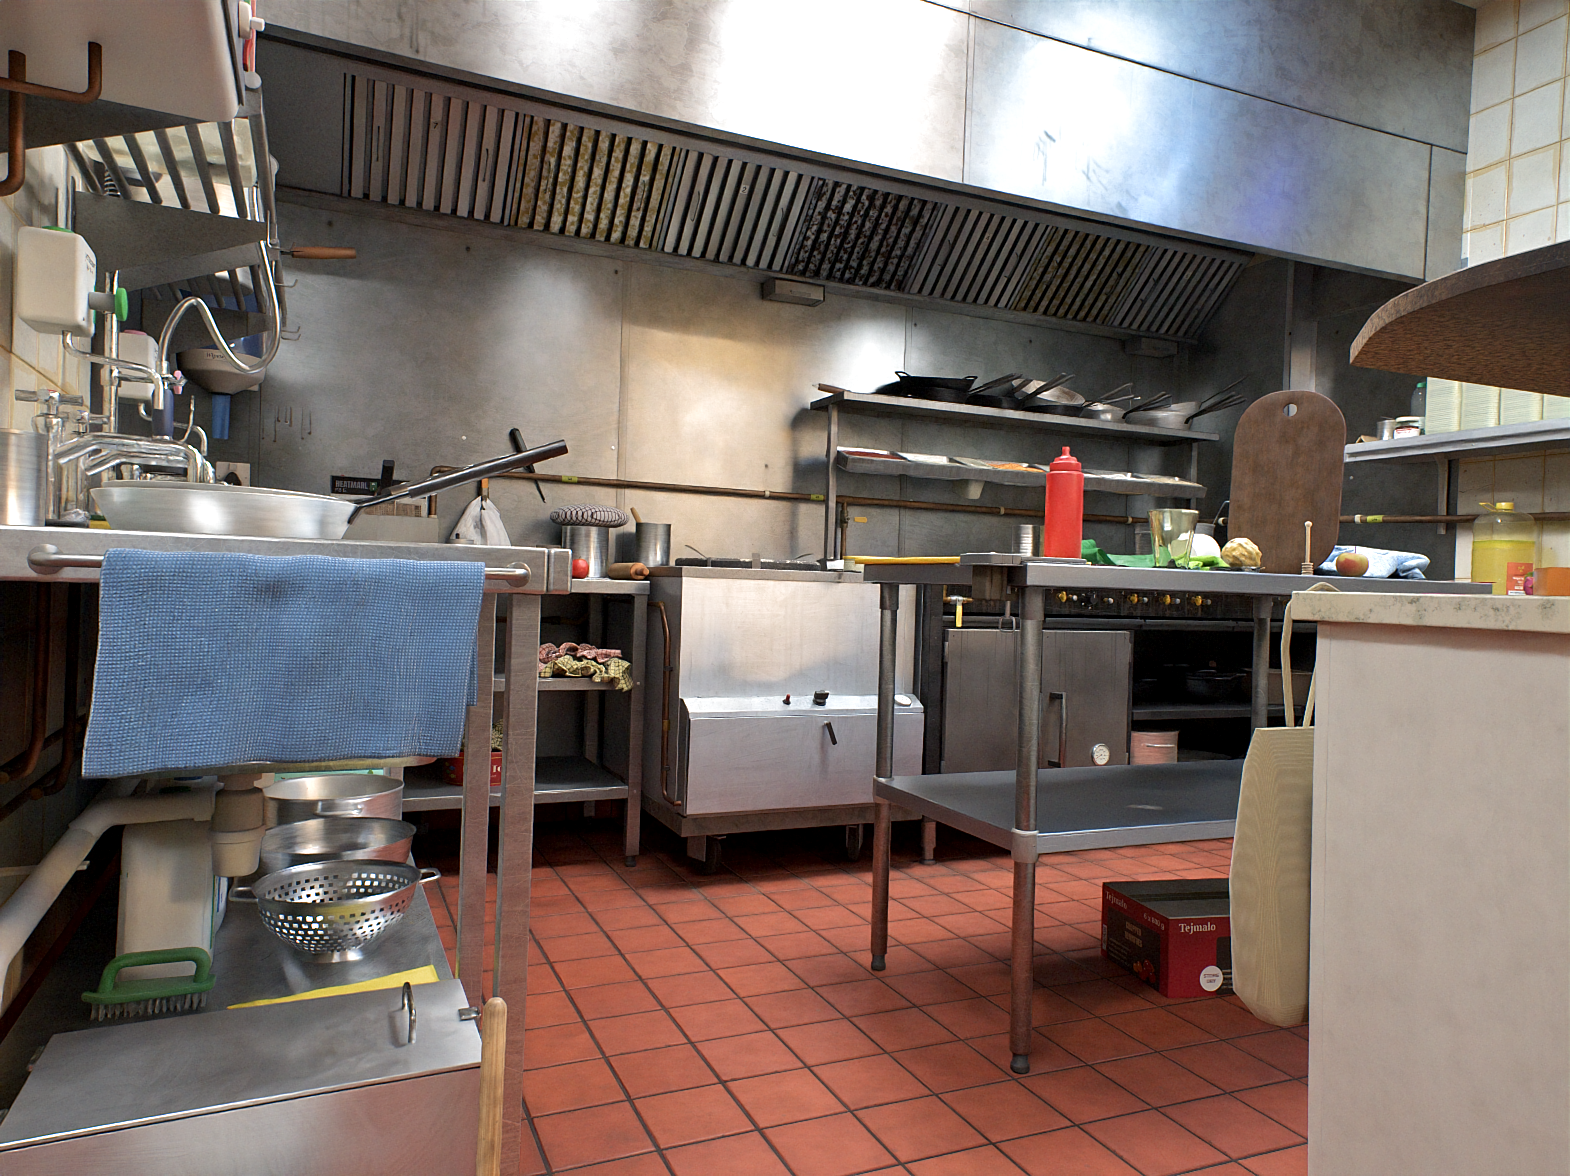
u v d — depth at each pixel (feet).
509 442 11.670
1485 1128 3.477
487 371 11.563
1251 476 7.579
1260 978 4.048
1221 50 10.772
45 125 4.278
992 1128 5.484
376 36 7.533
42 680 4.722
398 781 8.303
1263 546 7.523
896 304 13.681
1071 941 8.421
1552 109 11.543
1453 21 12.176
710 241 12.120
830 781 9.841
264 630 3.207
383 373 11.133
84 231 5.898
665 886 9.540
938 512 13.984
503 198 11.129
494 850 10.621
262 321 8.482
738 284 12.772
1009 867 10.586
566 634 11.954
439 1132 3.810
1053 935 8.550
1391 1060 3.763
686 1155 5.133
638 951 7.879
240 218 6.202
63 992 5.302
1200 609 12.043
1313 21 11.289
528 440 11.754
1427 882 3.654
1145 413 14.511
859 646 10.284
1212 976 7.403
